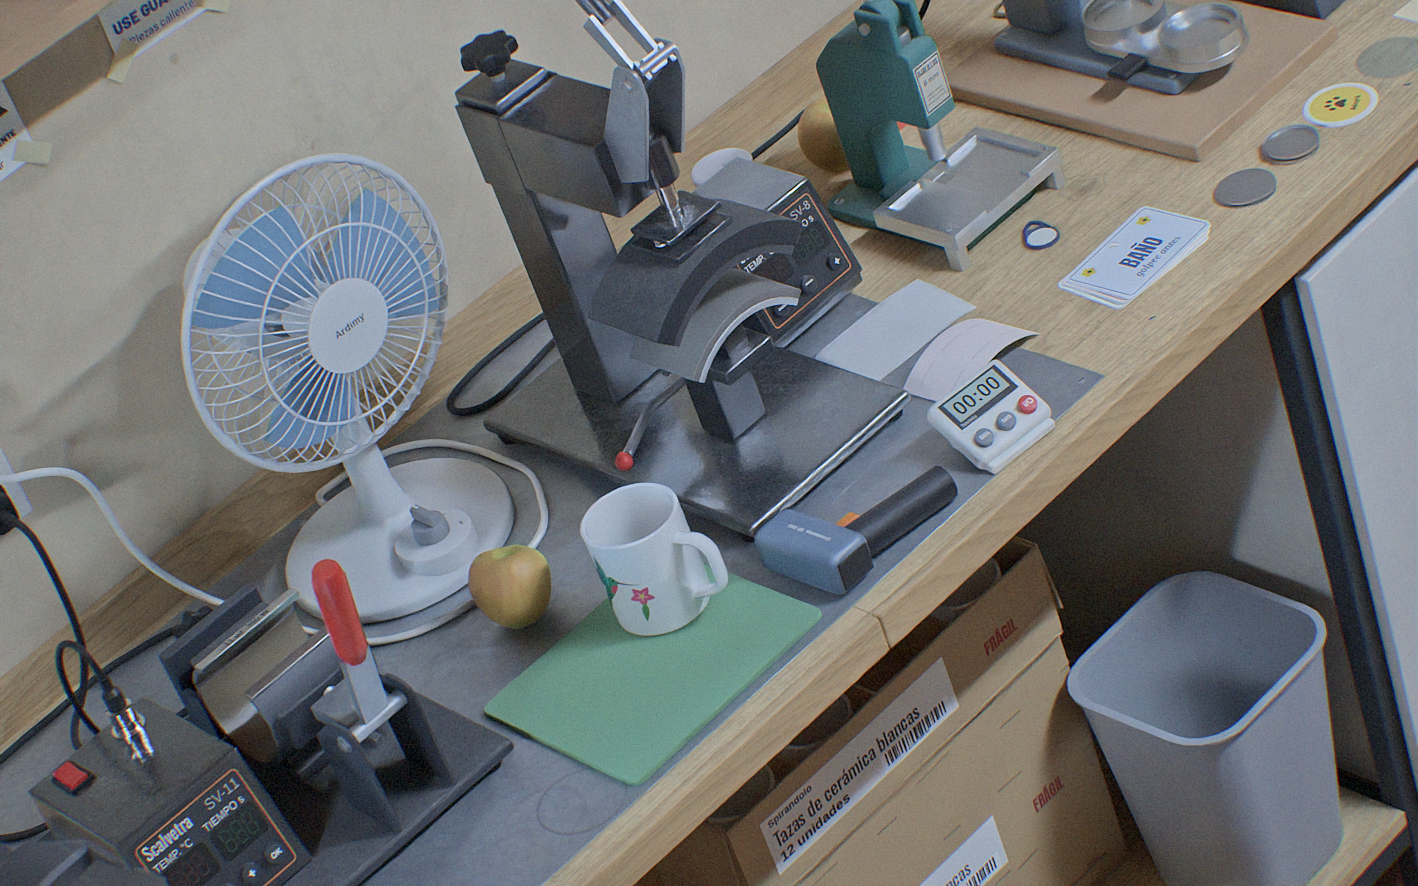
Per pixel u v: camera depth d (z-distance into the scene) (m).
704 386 2.846
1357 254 2.990
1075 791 3.304
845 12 3.358
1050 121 3.163
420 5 3.016
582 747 2.638
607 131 2.698
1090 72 3.174
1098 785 3.326
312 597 2.895
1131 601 3.519
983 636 3.134
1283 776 3.179
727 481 2.828
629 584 2.689
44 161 2.790
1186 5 3.230
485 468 2.972
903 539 2.731
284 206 2.687
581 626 2.762
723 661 2.669
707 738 2.611
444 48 3.047
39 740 2.881
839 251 3.005
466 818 2.622
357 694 2.536
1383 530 3.128
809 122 3.174
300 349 2.833
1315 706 3.179
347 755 2.571
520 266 3.160
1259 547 3.283
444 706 2.710
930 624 3.155
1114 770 3.246
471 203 3.115
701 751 2.601
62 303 2.842
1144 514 3.398
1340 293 2.987
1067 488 3.475
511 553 2.783
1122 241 2.964
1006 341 2.876
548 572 2.771
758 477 2.819
